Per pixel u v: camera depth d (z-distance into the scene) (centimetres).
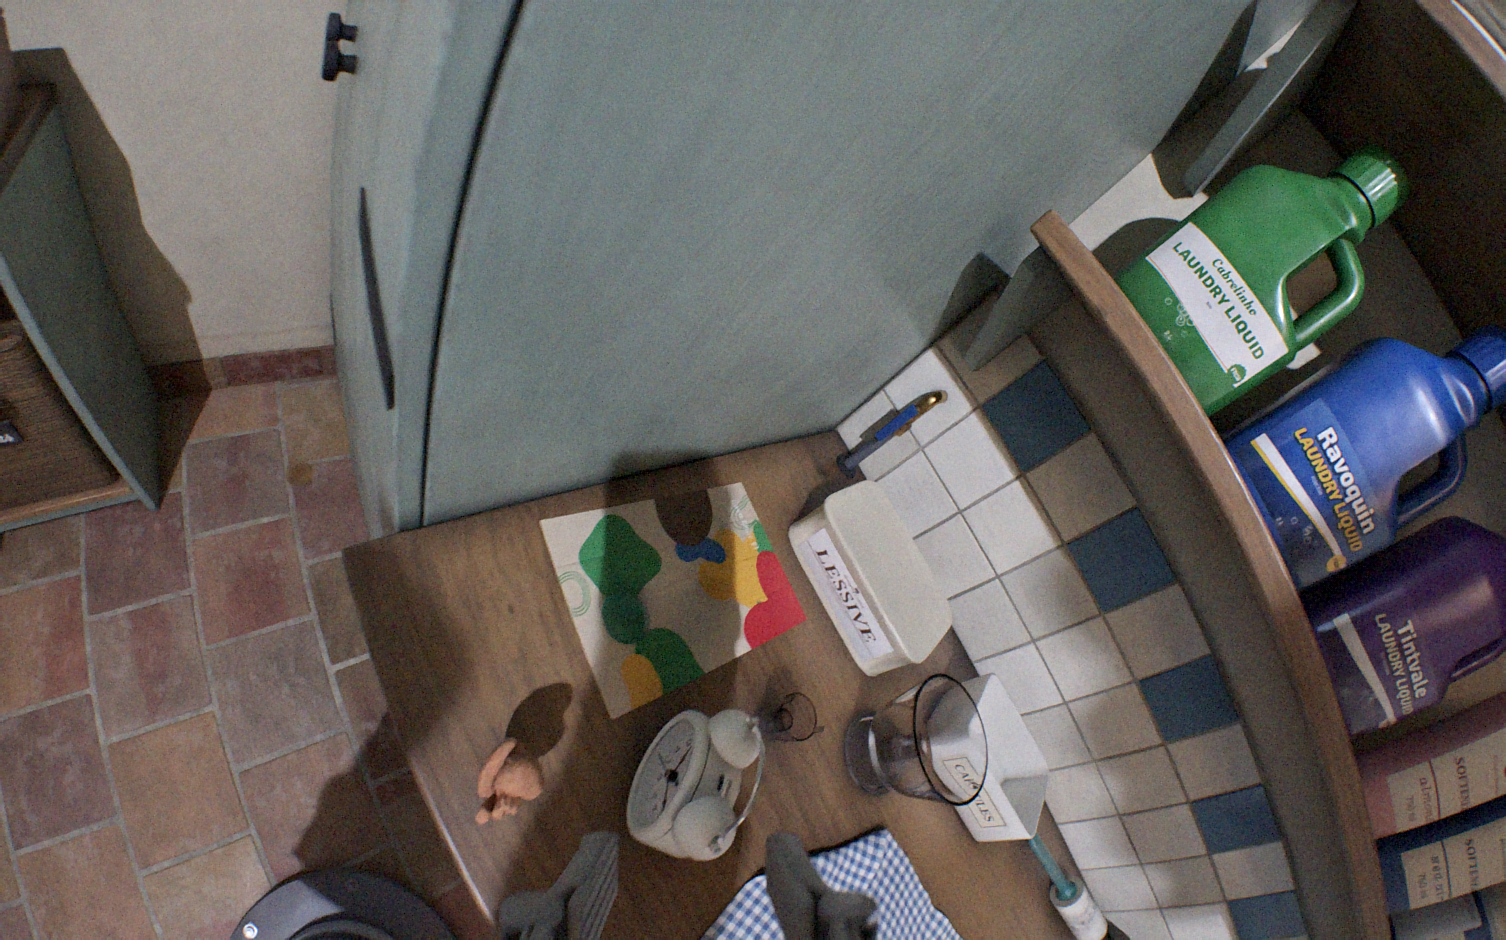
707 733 27.1
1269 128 26.8
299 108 54.9
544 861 24.7
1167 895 44.8
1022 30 17.4
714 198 20.3
